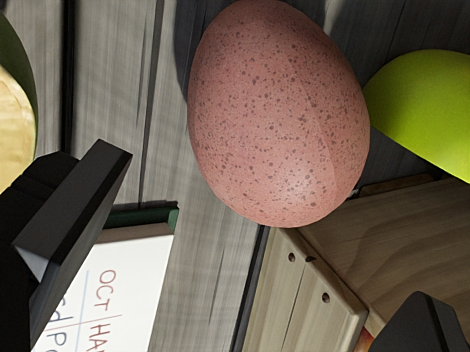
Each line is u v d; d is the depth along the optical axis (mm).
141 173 207
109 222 208
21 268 66
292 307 236
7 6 154
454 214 266
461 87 189
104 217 104
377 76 218
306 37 158
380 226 248
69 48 177
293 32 157
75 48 173
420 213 262
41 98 172
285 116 155
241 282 273
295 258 229
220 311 277
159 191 216
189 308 264
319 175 164
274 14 157
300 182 164
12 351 56
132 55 180
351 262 224
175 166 214
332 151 163
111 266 208
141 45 180
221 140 163
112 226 210
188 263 247
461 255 240
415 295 110
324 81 158
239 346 303
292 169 161
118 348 235
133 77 185
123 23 173
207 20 187
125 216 210
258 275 277
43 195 86
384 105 203
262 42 154
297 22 159
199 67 164
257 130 157
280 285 242
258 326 265
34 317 74
